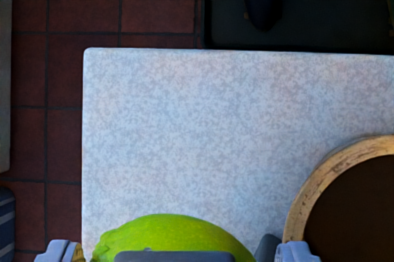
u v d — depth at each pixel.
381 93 0.417
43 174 1.405
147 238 0.244
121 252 0.176
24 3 1.379
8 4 1.332
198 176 0.436
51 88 1.387
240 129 0.430
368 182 0.421
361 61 0.417
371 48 1.293
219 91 0.430
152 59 0.434
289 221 0.336
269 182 0.431
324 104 0.422
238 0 1.319
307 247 0.240
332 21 1.299
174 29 1.343
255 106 0.428
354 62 0.417
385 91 0.416
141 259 0.172
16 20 1.384
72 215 1.405
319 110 0.423
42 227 1.416
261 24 1.263
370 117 0.419
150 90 0.435
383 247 0.423
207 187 0.436
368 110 0.419
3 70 1.326
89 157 0.445
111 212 0.446
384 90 0.416
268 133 0.428
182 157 0.437
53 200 1.408
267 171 0.430
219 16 1.326
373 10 1.286
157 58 0.433
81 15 1.365
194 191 0.437
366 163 0.420
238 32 1.324
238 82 0.428
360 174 0.421
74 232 1.408
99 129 0.442
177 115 0.435
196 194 0.437
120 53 0.436
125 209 0.445
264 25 1.266
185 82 0.432
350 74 0.418
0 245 1.346
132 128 0.439
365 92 0.418
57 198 1.406
